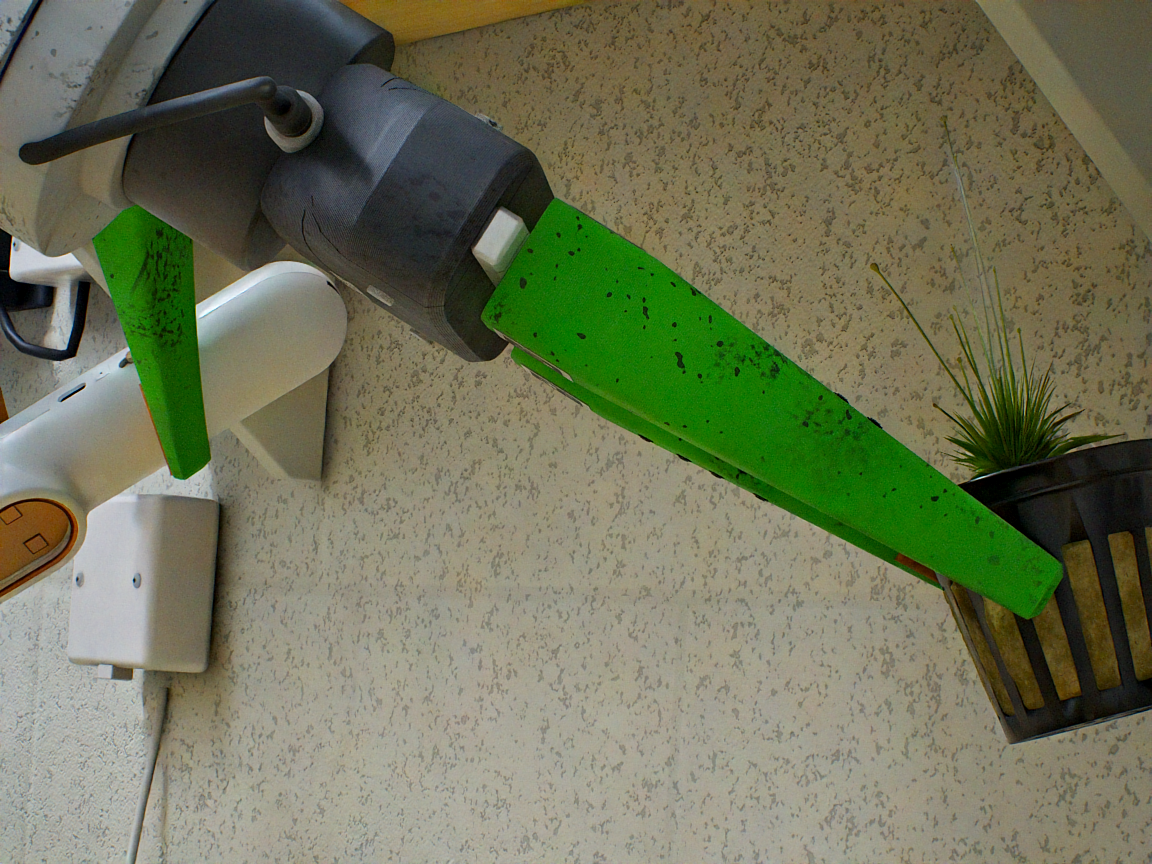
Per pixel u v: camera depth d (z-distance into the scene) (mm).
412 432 1188
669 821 1043
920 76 981
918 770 951
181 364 831
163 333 822
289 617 1245
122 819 1336
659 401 611
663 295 609
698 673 1039
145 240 807
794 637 1003
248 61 639
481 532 1146
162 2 638
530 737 1110
